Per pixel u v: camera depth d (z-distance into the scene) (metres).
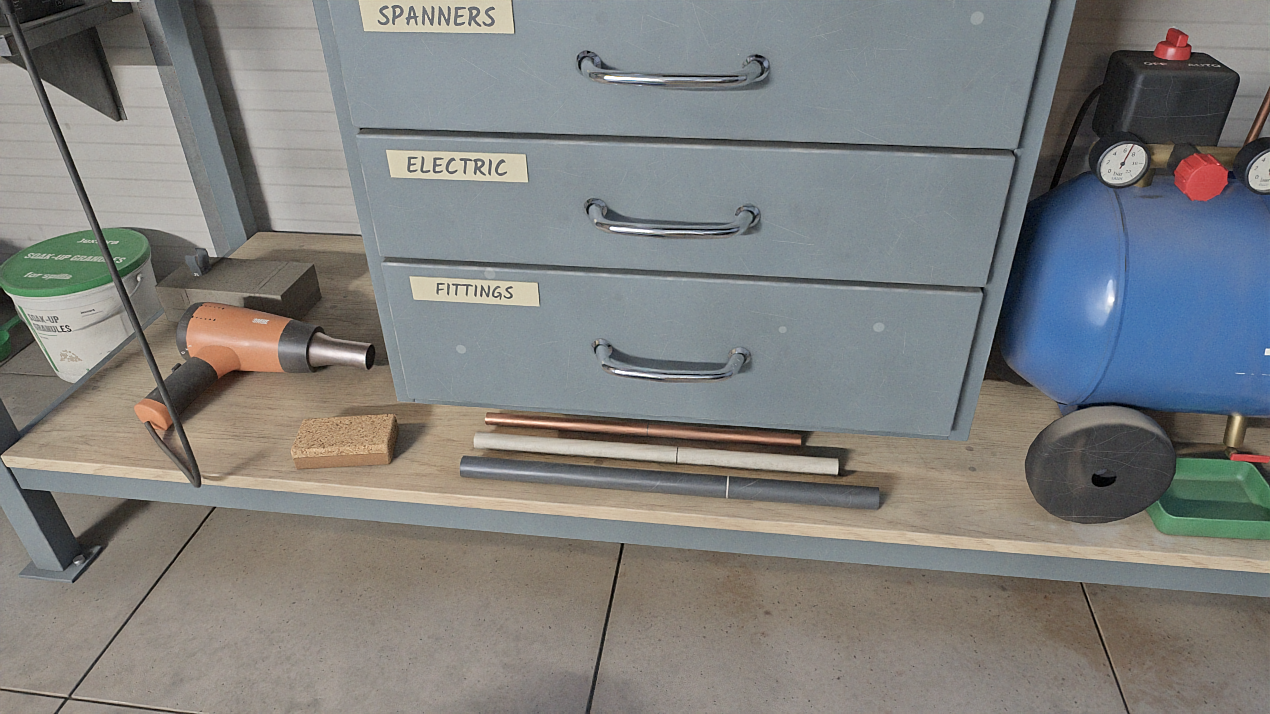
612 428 1.031
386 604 1.092
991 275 0.736
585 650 1.031
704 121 0.674
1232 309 0.776
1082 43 1.218
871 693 0.977
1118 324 0.790
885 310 0.746
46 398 1.472
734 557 1.152
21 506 1.068
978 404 1.081
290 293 1.237
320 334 1.139
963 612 1.070
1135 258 0.785
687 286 0.758
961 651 1.022
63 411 1.092
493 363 0.833
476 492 0.958
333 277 1.383
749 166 0.690
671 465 0.992
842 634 1.045
